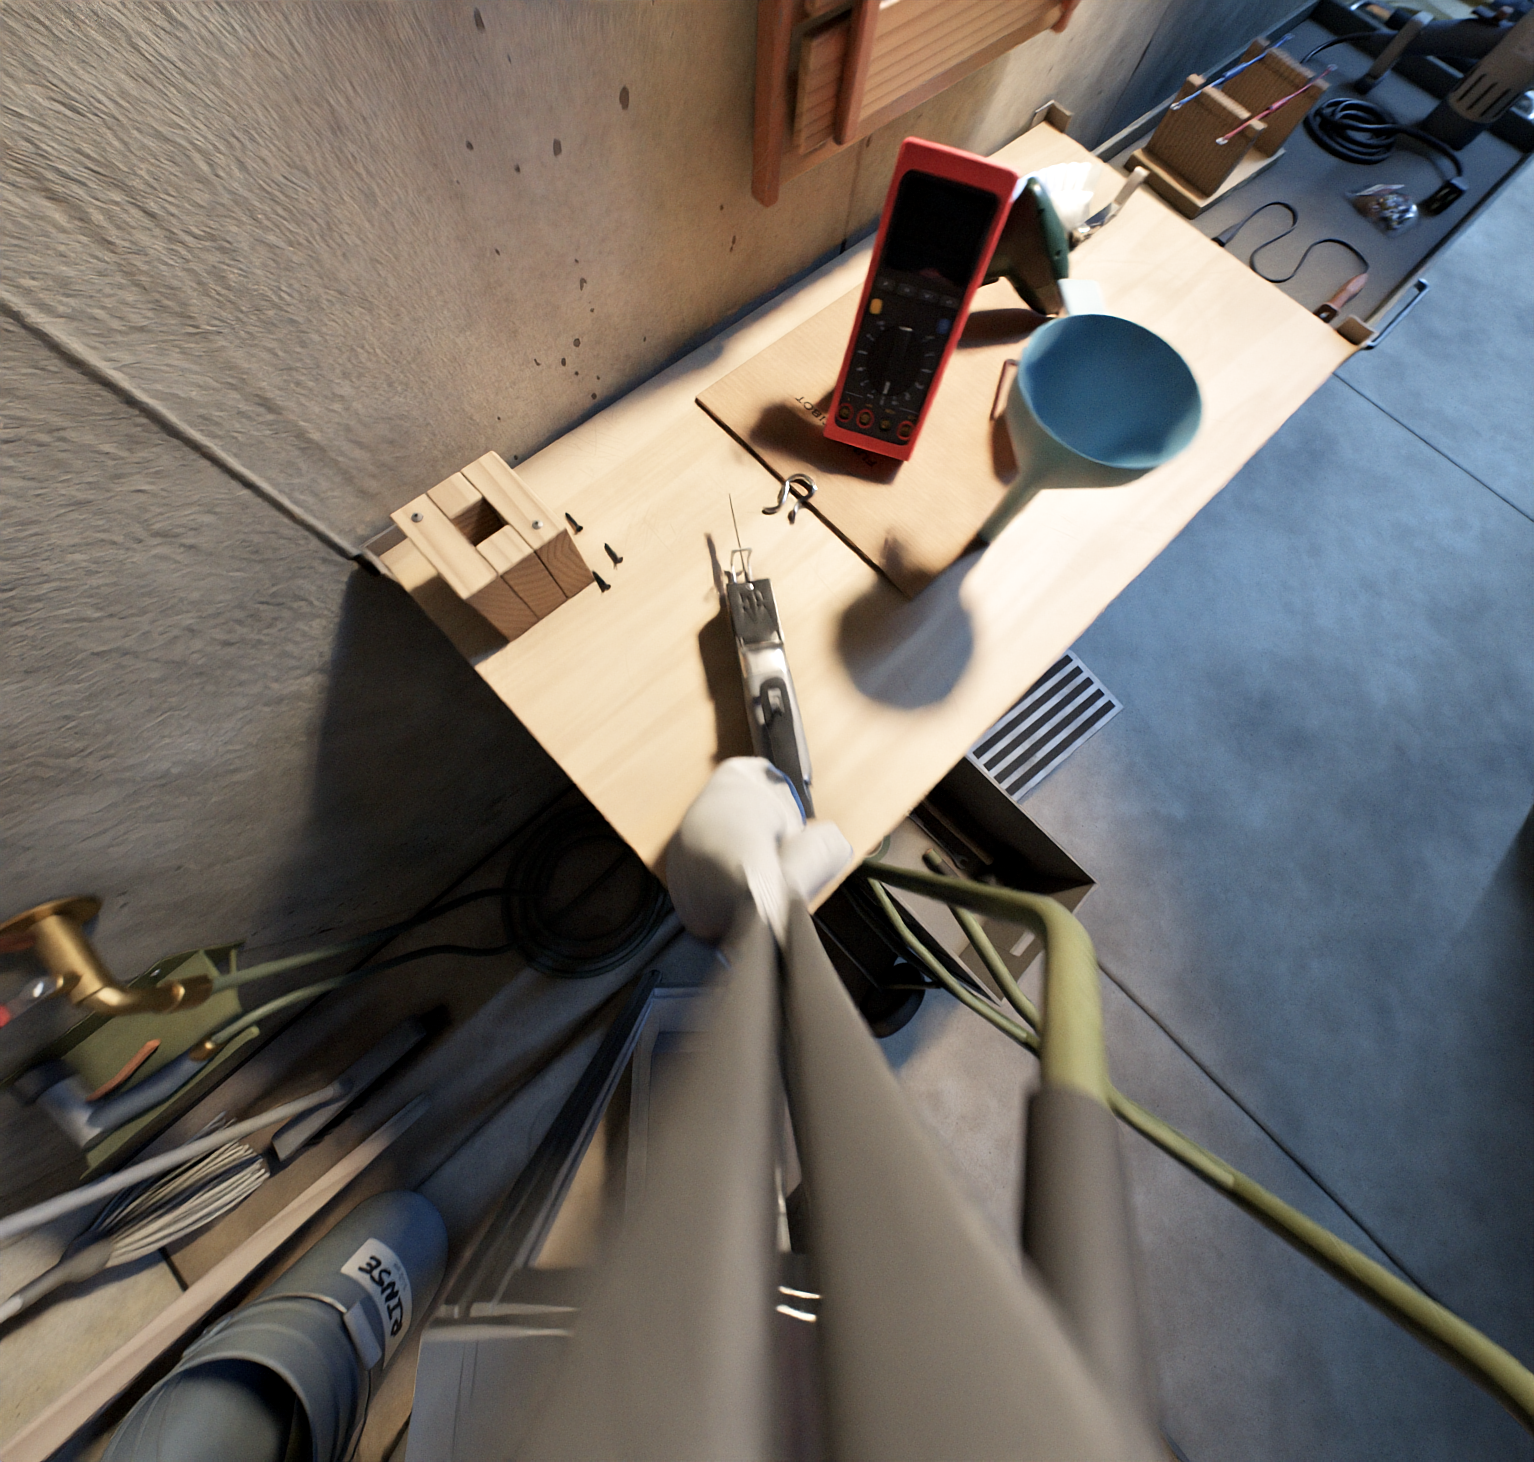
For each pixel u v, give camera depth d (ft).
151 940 1.892
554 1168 1.581
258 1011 2.080
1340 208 2.248
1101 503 1.531
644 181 1.135
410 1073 3.602
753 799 0.639
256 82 0.694
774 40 1.014
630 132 1.046
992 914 1.103
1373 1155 3.872
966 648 1.383
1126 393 1.103
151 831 1.516
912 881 1.586
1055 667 3.886
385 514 1.291
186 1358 2.375
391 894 3.211
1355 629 5.029
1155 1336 3.504
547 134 0.955
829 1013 0.184
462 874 3.922
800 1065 0.164
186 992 1.596
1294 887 4.346
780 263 1.592
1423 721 4.823
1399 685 4.904
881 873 1.913
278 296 0.863
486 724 2.451
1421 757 4.729
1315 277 2.127
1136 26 1.965
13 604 0.918
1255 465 5.460
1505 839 4.580
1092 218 1.777
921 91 1.365
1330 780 4.612
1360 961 4.228
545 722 1.259
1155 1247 3.633
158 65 0.636
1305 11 2.530
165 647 1.157
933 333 1.233
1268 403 1.674
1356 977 4.193
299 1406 2.459
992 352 1.631
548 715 1.264
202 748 1.426
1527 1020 4.197
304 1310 2.531
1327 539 5.279
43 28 0.572
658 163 1.128
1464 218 2.302
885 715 1.321
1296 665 4.885
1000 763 3.673
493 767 2.871
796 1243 3.492
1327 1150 3.860
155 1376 2.915
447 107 0.838
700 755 1.264
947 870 3.360
